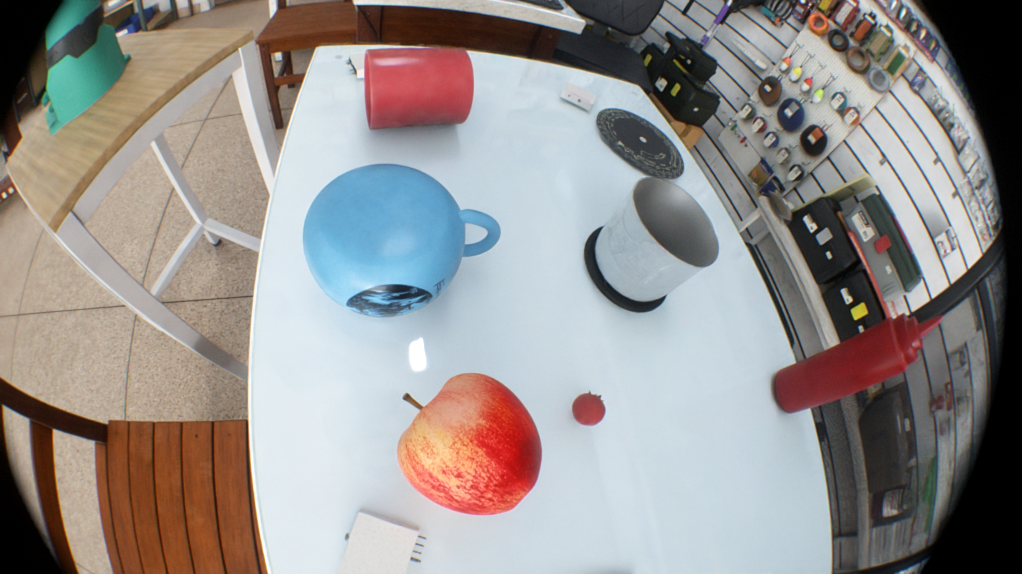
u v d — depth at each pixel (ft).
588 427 0.777
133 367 2.274
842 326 2.572
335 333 0.736
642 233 0.763
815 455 0.897
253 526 1.141
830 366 0.745
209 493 1.127
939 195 1.454
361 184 0.666
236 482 1.206
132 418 2.056
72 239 0.594
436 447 0.459
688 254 0.928
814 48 2.630
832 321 2.705
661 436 0.807
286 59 4.089
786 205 3.181
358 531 0.511
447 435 0.464
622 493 0.713
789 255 3.102
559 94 1.489
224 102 4.184
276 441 0.592
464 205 1.003
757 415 0.914
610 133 1.379
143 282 2.675
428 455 0.460
